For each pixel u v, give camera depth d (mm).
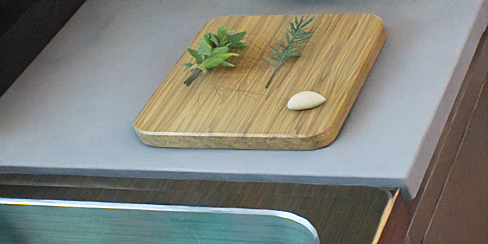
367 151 967
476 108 1267
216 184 974
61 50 1220
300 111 1002
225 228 963
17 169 1070
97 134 1077
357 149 973
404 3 1146
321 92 1019
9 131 1114
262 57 1060
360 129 994
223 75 1076
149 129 1031
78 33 1242
